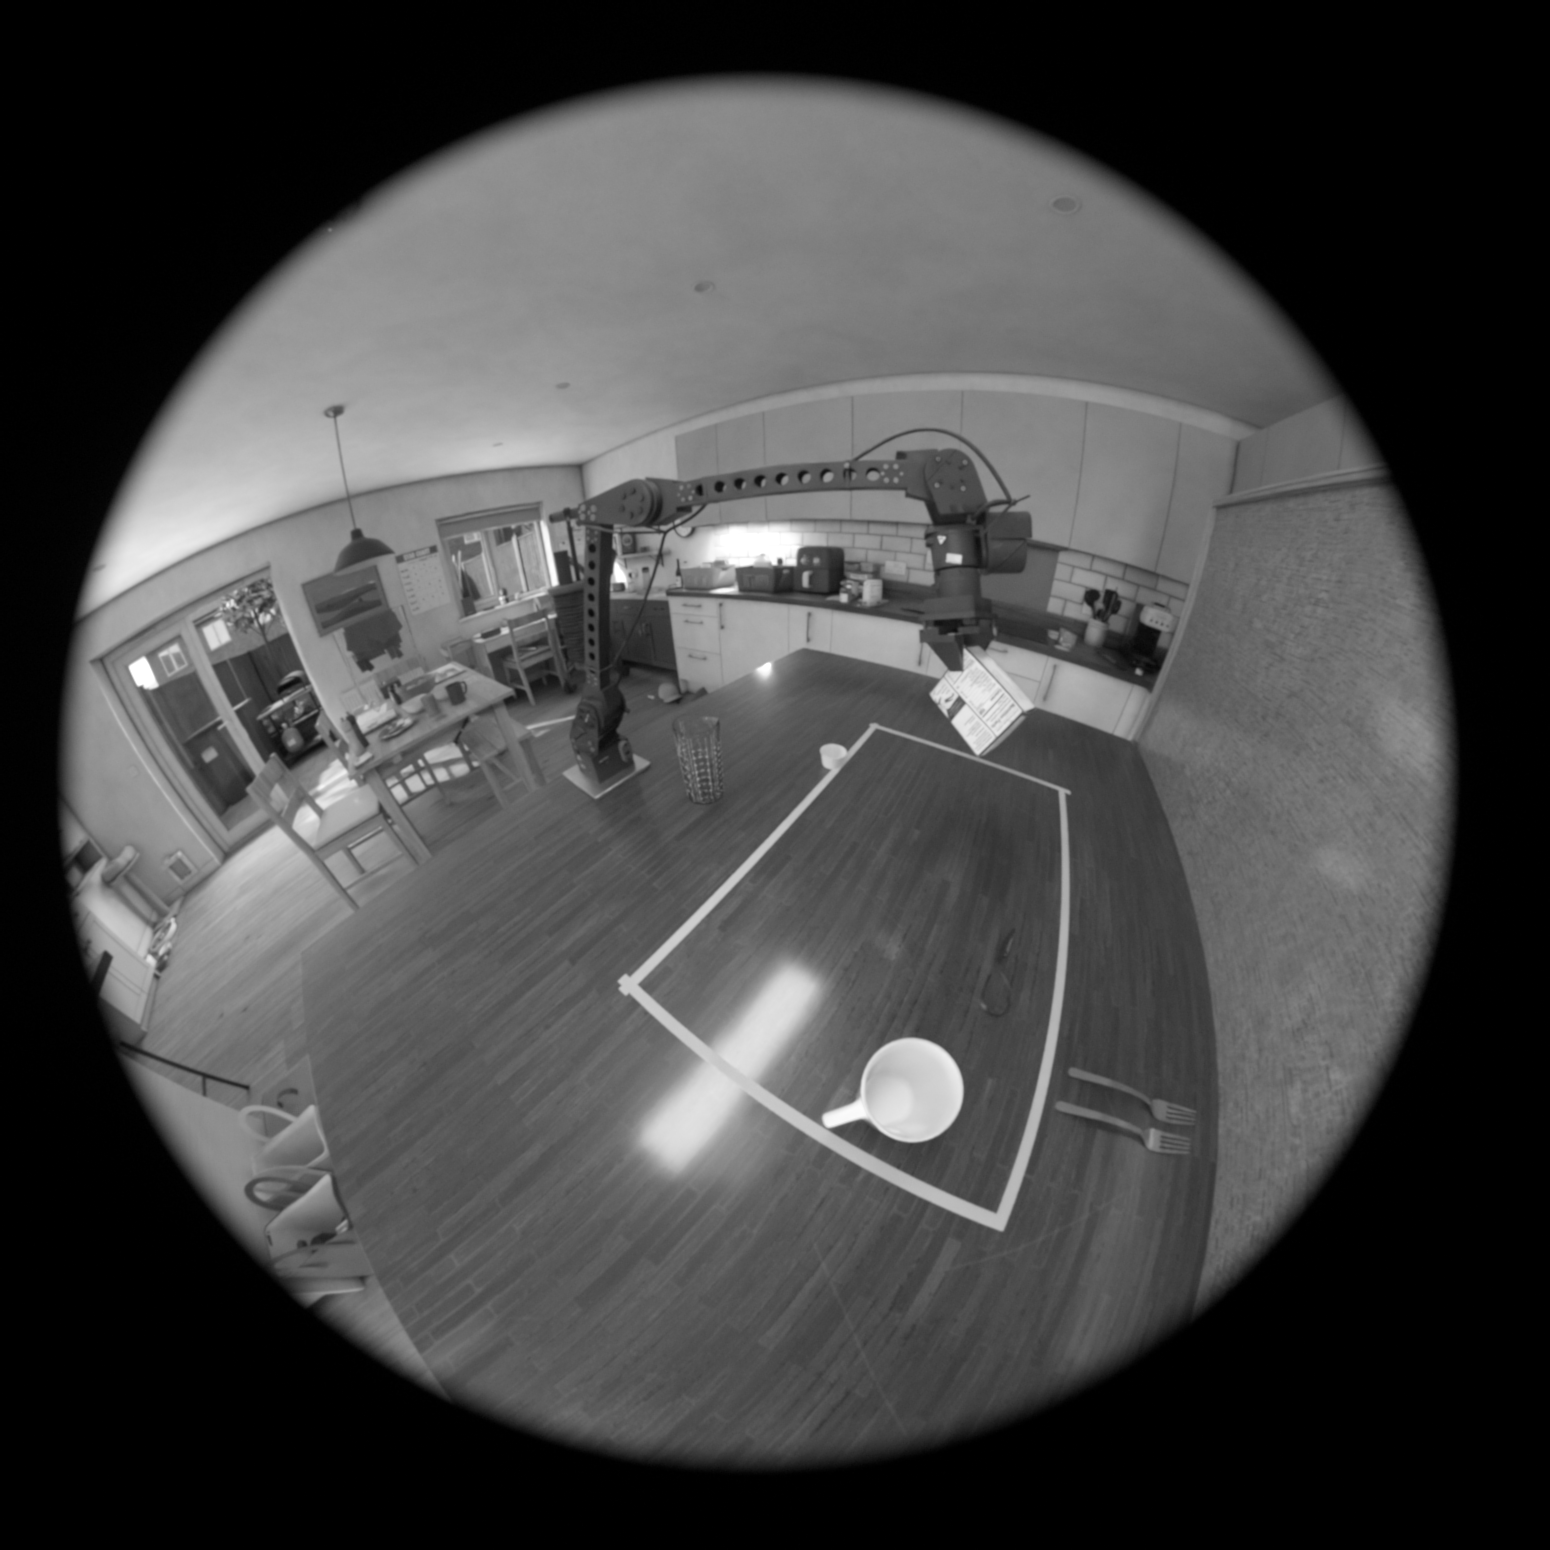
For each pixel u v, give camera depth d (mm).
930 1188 204
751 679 1193
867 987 396
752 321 967
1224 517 369
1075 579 1515
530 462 2588
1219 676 438
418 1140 200
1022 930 429
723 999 392
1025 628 1680
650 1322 108
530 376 1112
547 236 321
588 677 622
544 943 444
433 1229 128
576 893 519
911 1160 231
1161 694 708
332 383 455
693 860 576
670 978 414
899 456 319
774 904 505
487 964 406
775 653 2392
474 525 2619
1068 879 487
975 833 594
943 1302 109
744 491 378
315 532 1430
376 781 1117
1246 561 321
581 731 678
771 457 1836
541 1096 280
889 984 396
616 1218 189
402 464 1509
